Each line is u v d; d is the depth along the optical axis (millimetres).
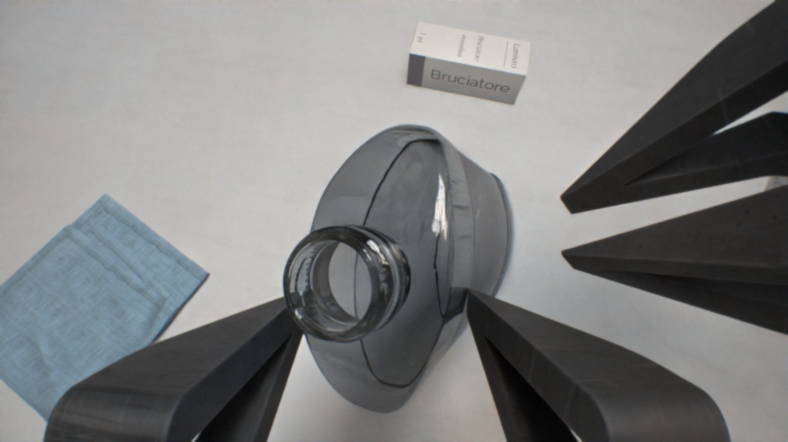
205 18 466
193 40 454
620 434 66
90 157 396
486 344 125
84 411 67
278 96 428
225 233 370
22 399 315
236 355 89
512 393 112
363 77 441
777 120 126
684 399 69
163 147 402
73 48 445
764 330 351
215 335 97
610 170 132
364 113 423
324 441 310
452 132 417
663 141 120
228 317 109
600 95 440
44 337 328
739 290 107
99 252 356
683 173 130
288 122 417
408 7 481
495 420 319
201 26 461
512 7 485
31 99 419
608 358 85
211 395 79
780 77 101
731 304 109
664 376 76
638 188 137
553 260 369
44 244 362
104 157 396
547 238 377
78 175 388
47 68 434
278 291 352
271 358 120
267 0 479
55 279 346
